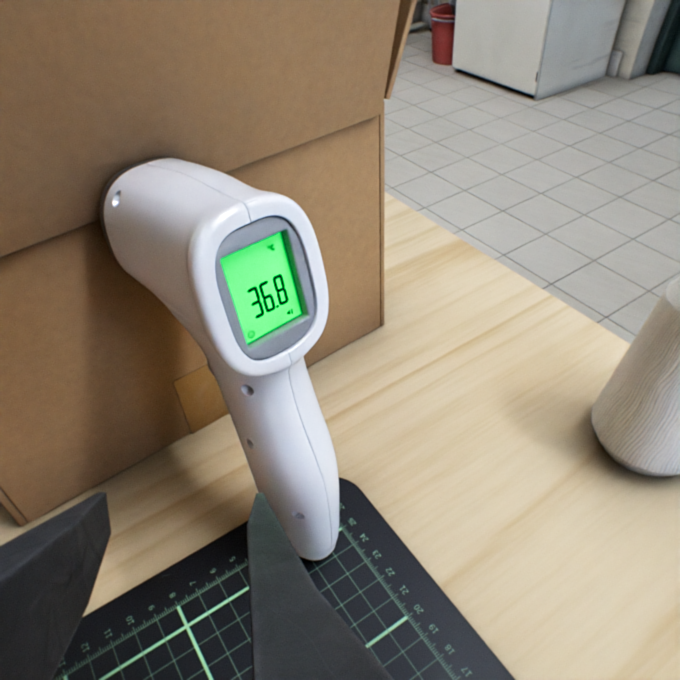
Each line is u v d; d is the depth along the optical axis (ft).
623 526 0.879
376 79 0.868
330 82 0.818
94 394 0.898
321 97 0.827
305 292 0.652
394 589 0.827
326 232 1.009
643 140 8.120
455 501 0.933
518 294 1.303
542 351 1.166
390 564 0.854
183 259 0.588
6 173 0.628
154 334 0.905
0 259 0.708
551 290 5.838
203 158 0.777
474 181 7.585
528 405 1.067
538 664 0.749
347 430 1.054
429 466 0.985
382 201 1.052
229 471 1.007
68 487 0.966
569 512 0.904
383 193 1.042
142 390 0.951
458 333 1.223
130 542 0.922
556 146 8.160
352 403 1.101
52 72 0.584
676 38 9.576
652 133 8.261
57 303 0.783
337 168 0.949
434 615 0.796
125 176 0.687
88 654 0.790
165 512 0.957
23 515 0.941
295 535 0.812
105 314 0.836
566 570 0.837
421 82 10.361
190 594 0.843
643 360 0.839
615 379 0.916
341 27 0.762
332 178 0.953
